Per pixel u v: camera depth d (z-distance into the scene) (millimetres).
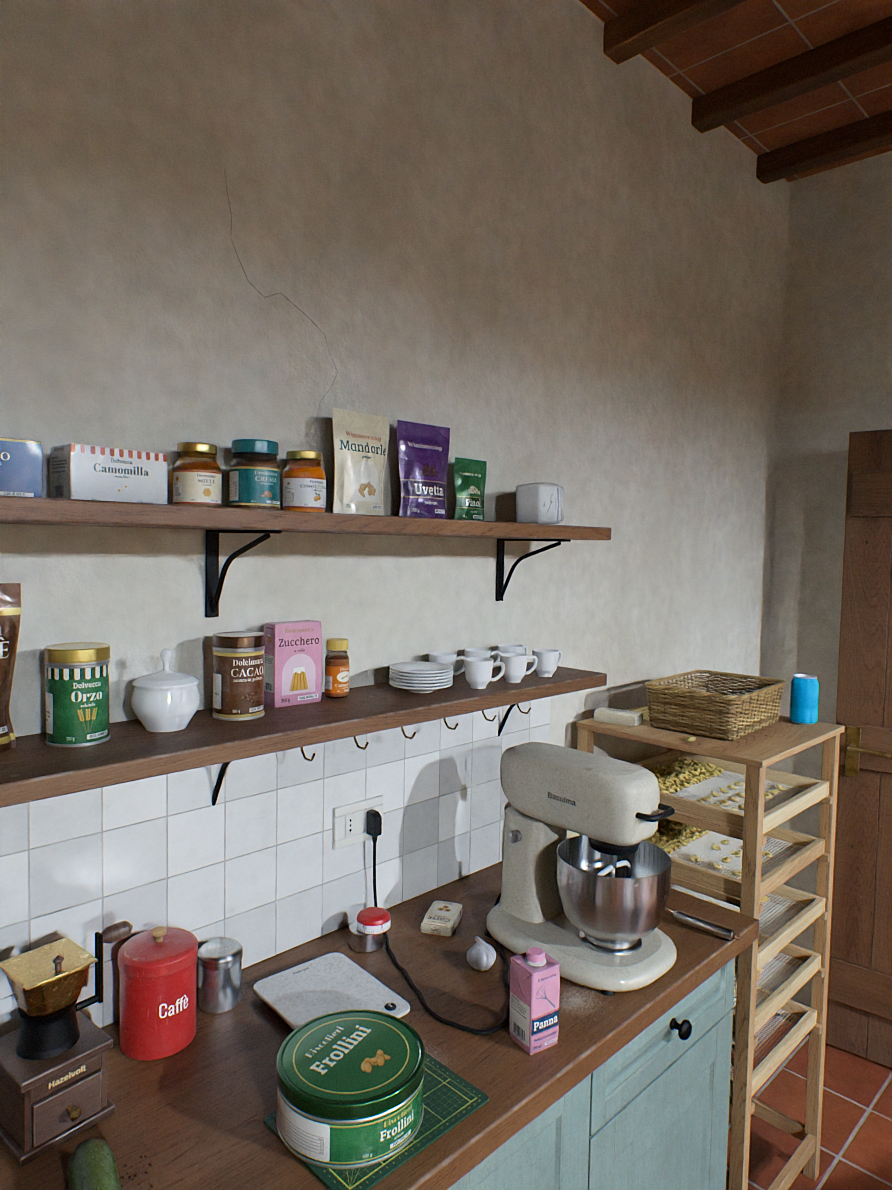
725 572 2574
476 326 1676
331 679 1368
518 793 1454
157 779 1207
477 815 1742
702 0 1759
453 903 1548
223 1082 1054
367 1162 912
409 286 1535
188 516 1001
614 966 1299
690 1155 1478
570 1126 1181
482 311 1687
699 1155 1506
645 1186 1360
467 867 1727
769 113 2326
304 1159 918
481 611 1735
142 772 976
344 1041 1018
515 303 1762
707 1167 1544
